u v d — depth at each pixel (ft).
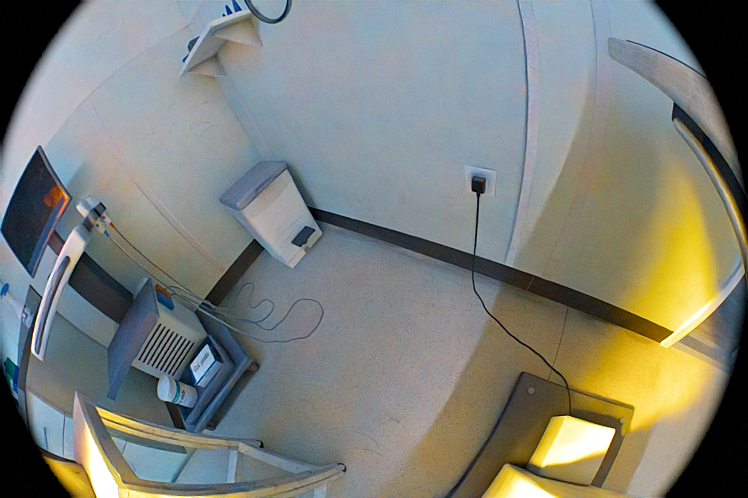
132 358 1.355
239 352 2.501
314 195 3.746
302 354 2.813
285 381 2.628
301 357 2.790
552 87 0.872
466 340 2.347
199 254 3.336
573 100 0.834
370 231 3.608
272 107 2.489
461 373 2.148
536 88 0.922
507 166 1.536
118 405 1.398
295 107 2.302
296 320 3.165
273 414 2.370
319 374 2.587
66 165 1.034
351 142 2.331
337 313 3.053
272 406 2.443
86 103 0.947
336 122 2.200
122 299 1.789
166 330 2.131
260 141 3.317
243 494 0.681
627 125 0.644
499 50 0.902
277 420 2.310
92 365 1.404
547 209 1.554
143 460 1.177
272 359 2.874
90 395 1.010
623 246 1.176
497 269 2.514
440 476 1.528
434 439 1.803
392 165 2.282
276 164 2.988
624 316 1.520
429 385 2.177
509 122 1.259
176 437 1.164
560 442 1.020
